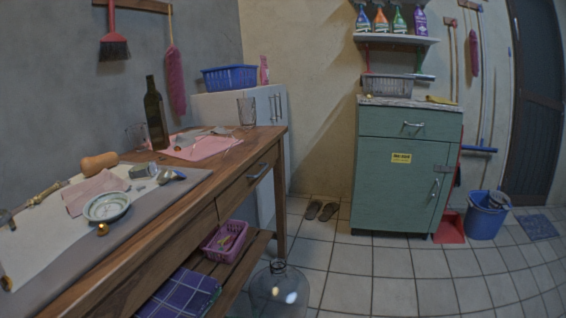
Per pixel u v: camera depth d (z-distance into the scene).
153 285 0.327
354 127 1.522
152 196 0.405
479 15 0.757
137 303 0.288
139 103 0.845
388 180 1.049
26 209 0.352
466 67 0.982
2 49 0.277
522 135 0.825
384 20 1.058
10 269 0.168
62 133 0.542
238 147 0.691
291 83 1.599
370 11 1.166
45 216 0.329
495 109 0.945
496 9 0.634
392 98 1.010
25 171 0.421
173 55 0.884
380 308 0.763
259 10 1.471
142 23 0.776
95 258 0.235
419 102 0.861
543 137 0.671
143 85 0.851
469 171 1.197
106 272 0.223
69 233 0.280
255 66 1.213
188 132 0.975
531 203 0.848
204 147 0.713
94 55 0.608
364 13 1.104
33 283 0.164
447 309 0.604
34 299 0.141
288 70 1.571
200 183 0.467
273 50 1.556
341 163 1.659
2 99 0.321
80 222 0.315
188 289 0.726
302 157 1.777
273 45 1.541
